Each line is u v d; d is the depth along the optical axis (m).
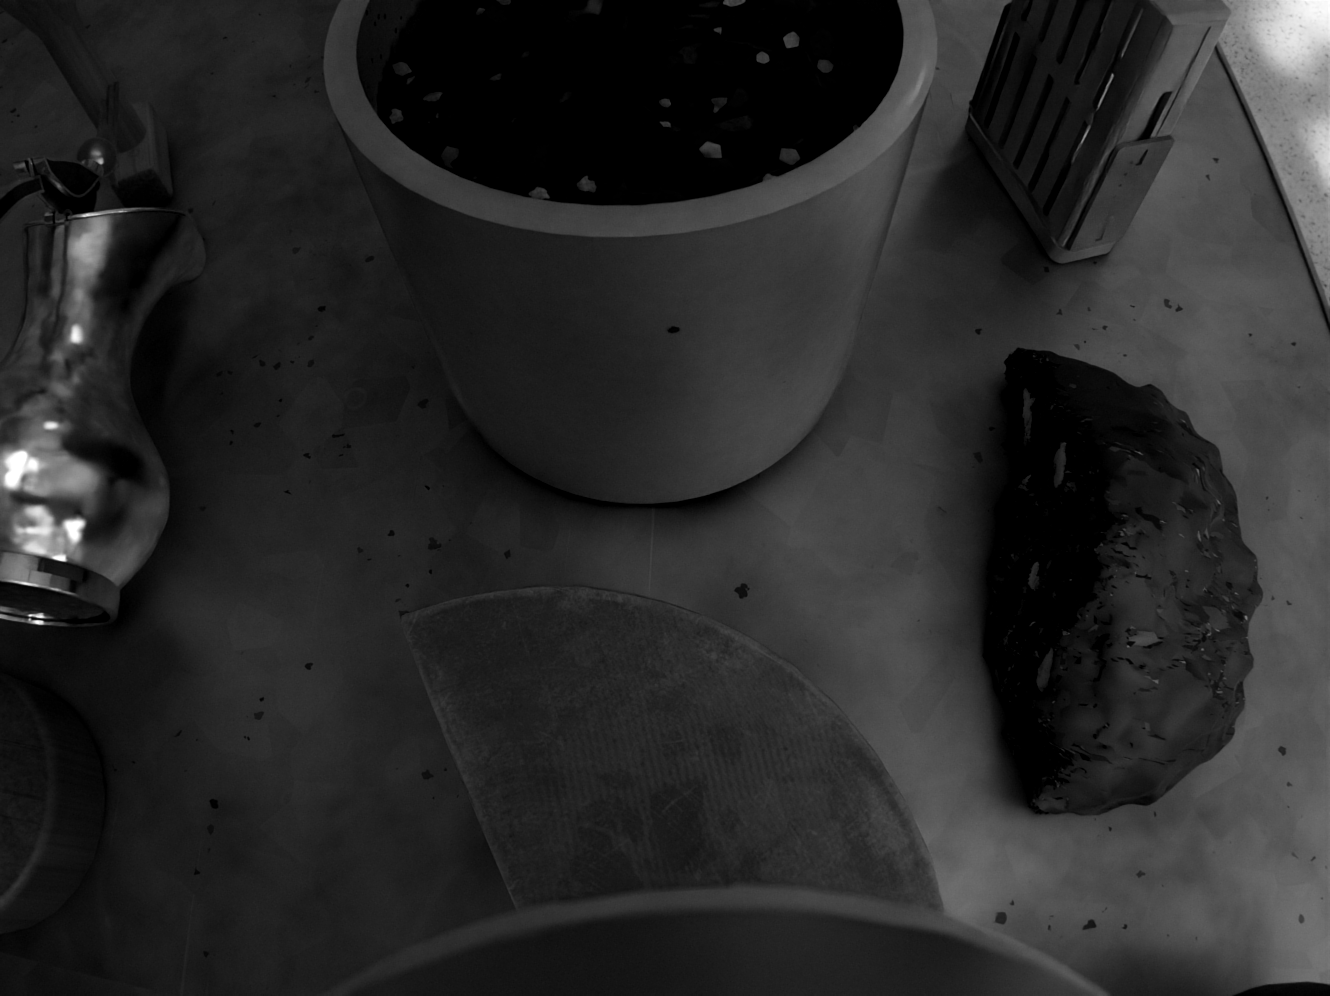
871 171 0.125
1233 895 0.163
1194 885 0.164
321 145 0.261
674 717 0.156
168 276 0.209
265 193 0.254
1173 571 0.153
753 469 0.196
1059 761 0.161
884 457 0.210
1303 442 0.207
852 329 0.177
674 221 0.118
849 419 0.214
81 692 0.190
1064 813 0.173
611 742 0.154
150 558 0.204
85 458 0.164
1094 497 0.157
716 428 0.171
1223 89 0.265
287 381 0.224
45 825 0.156
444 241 0.130
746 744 0.154
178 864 0.174
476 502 0.208
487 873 0.173
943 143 0.253
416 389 0.222
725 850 0.146
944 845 0.172
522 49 0.151
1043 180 0.225
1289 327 0.223
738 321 0.140
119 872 0.173
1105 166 0.200
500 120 0.147
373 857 0.175
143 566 0.204
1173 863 0.167
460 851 0.175
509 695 0.158
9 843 0.152
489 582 0.200
